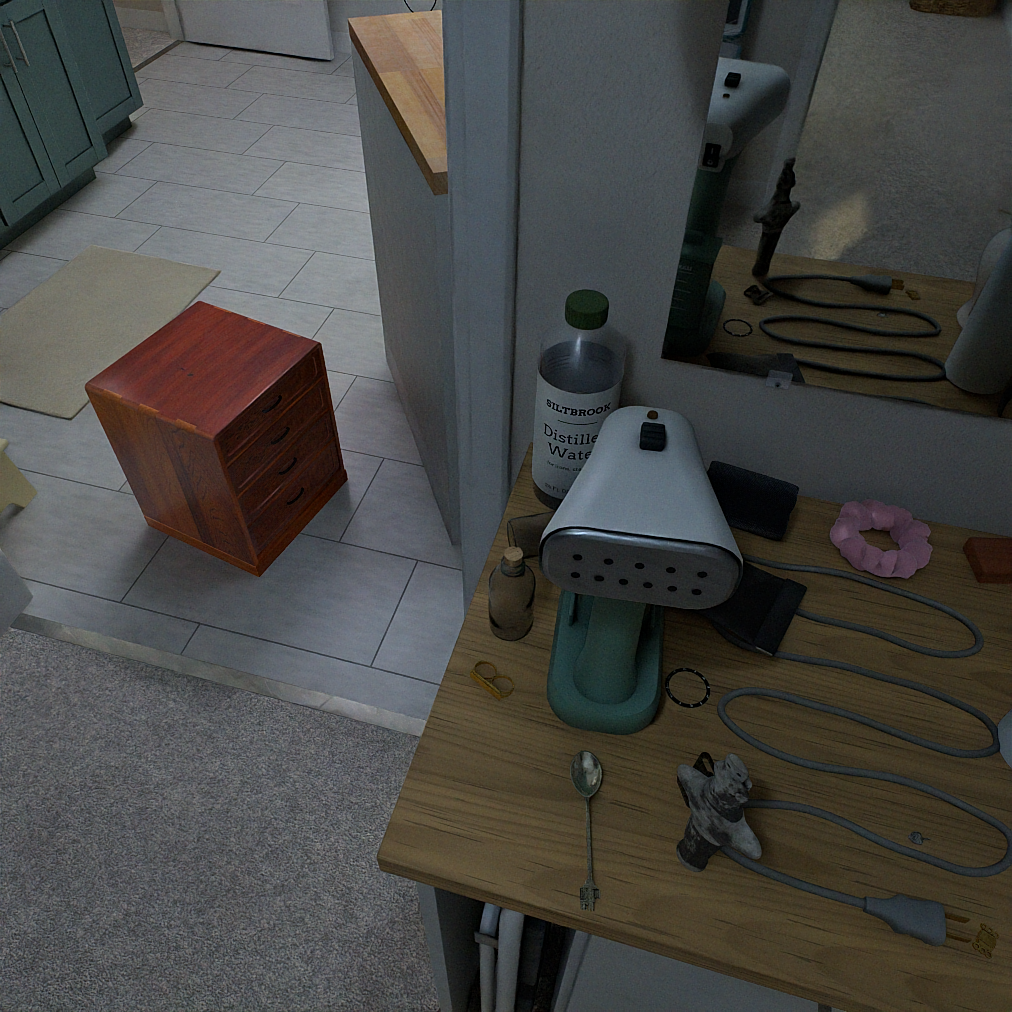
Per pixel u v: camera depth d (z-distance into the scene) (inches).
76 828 59.60
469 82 25.04
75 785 61.78
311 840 59.20
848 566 30.66
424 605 73.32
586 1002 31.40
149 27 172.19
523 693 26.90
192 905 56.15
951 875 23.15
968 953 21.80
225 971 53.45
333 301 105.45
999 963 21.64
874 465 31.89
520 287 30.47
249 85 153.02
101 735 64.54
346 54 164.26
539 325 31.46
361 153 134.33
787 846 23.64
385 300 86.34
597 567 17.88
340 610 72.86
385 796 61.46
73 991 52.58
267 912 55.90
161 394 65.97
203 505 70.92
